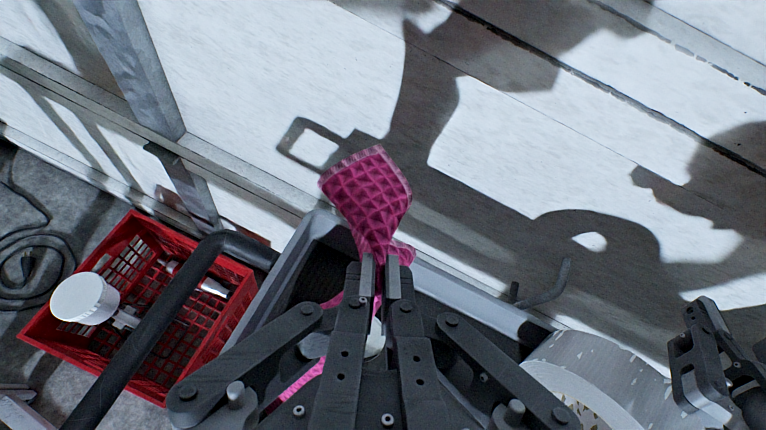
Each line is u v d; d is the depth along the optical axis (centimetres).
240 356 12.5
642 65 25.1
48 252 108.4
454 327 14.7
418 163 48.3
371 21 30.7
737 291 43.8
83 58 61.0
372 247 18.4
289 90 46.8
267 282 33.8
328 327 14.8
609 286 53.5
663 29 23.7
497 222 51.8
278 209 71.6
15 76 70.5
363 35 35.9
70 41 58.4
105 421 96.1
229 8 39.9
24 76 69.2
